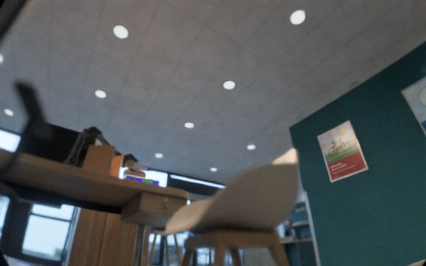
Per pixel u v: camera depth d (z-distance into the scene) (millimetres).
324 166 2833
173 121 4394
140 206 1179
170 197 1307
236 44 2884
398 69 2321
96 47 2860
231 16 2549
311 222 2726
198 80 3440
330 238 2443
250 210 735
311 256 4790
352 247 2193
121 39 2774
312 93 3716
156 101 3862
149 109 4049
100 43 2810
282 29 2692
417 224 1727
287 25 2642
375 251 1978
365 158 2400
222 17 2559
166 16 2532
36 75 3221
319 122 3115
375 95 2501
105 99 3789
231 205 704
